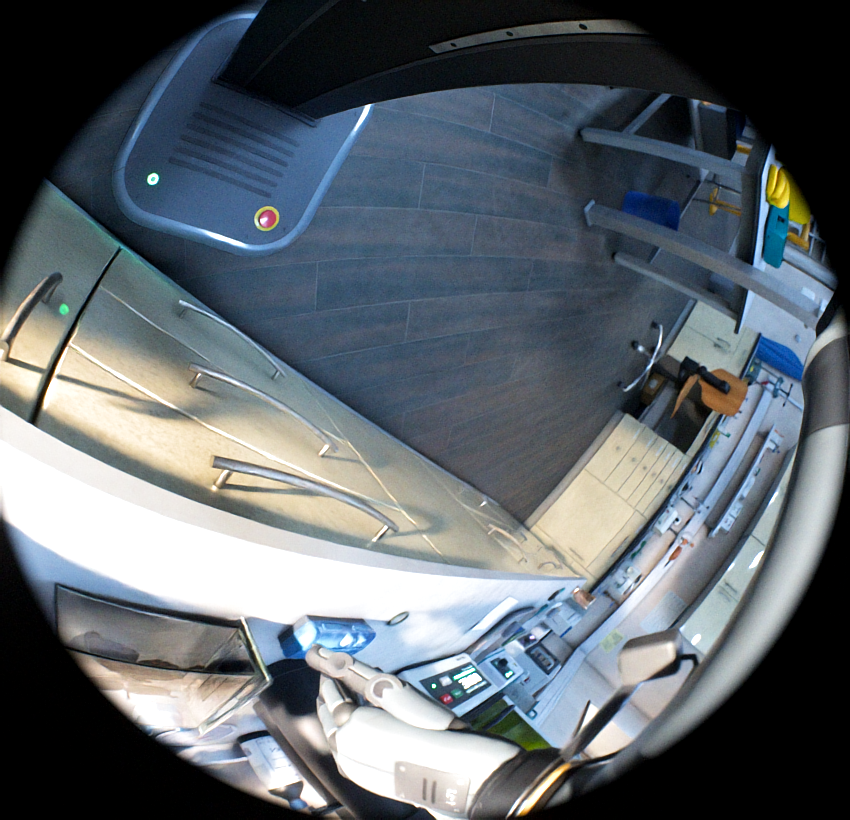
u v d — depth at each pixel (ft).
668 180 5.898
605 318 6.811
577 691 6.160
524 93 3.250
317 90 1.295
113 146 1.613
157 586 0.594
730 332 8.635
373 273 3.592
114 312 1.098
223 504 0.850
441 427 5.472
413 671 1.950
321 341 3.658
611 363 8.045
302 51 0.919
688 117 5.271
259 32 0.790
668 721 0.185
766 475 7.978
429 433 5.384
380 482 2.239
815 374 0.378
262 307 3.117
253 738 1.398
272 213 1.991
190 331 1.724
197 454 0.935
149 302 1.509
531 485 8.748
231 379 1.333
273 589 0.815
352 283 3.520
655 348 8.561
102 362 0.821
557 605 4.311
